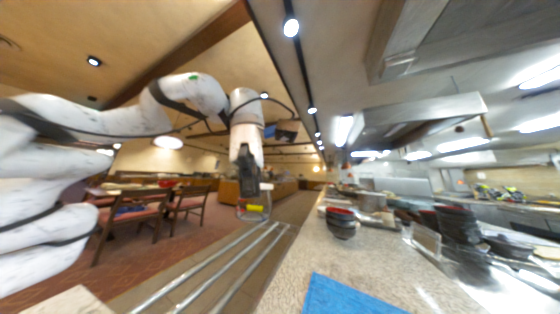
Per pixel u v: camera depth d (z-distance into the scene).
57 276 0.917
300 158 8.807
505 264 0.428
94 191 1.451
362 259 0.412
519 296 0.303
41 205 0.238
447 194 3.039
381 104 1.361
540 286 0.338
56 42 1.337
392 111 1.332
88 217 0.294
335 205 1.218
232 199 3.074
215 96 0.232
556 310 0.273
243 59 1.413
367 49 0.798
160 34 1.199
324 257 0.411
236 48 1.293
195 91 0.209
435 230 0.669
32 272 0.232
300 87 1.171
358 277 0.335
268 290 0.282
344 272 0.350
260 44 1.240
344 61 0.888
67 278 0.906
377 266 0.382
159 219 1.467
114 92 2.183
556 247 0.578
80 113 0.212
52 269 0.252
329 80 1.068
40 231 0.235
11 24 1.185
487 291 0.313
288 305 0.252
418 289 0.307
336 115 1.652
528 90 1.370
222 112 0.267
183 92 0.206
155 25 1.126
